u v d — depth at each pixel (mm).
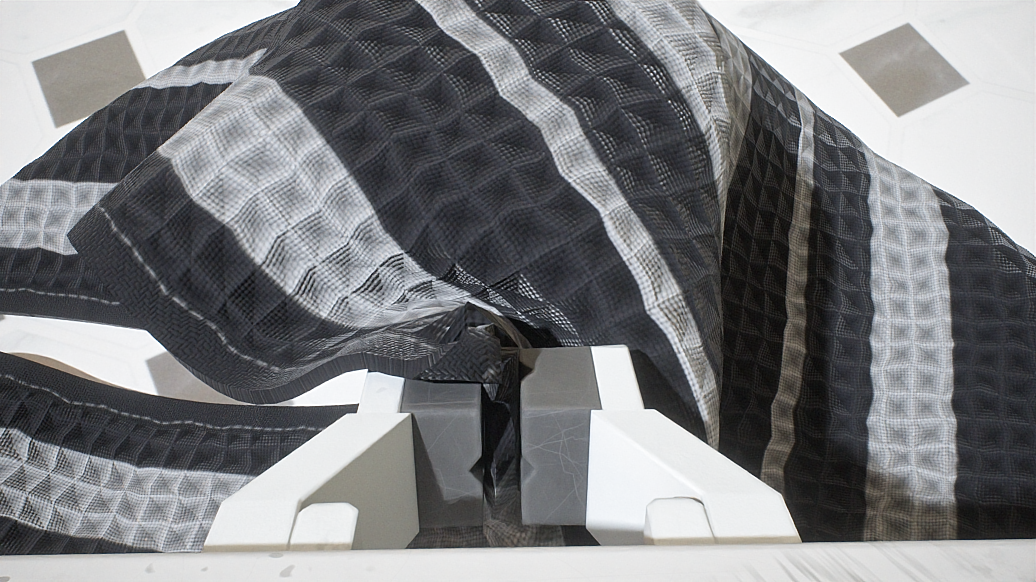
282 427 204
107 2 279
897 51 277
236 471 199
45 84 263
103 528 192
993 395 208
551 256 122
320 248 129
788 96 232
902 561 69
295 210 127
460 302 134
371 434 97
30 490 196
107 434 208
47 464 201
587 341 125
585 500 109
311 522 83
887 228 233
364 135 128
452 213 124
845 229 232
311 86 131
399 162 126
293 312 130
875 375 217
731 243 218
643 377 121
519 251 123
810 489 204
